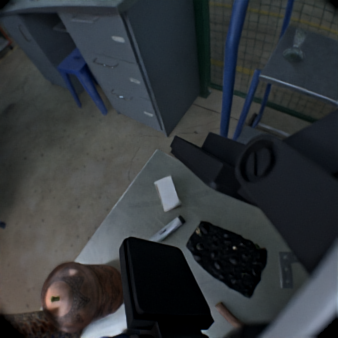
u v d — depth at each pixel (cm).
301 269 30.9
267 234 34.7
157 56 101.8
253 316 29.2
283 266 31.4
